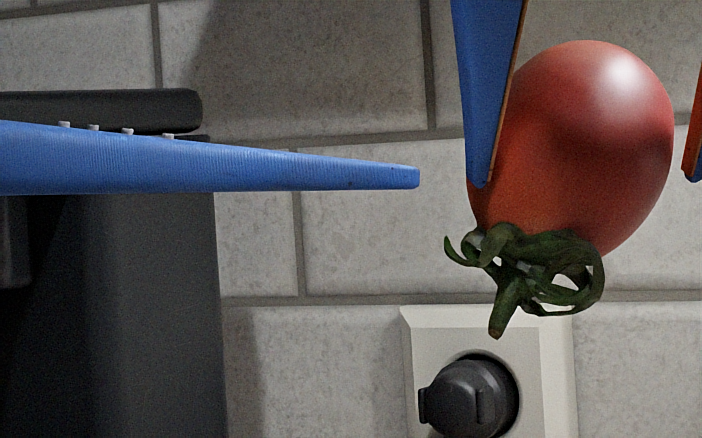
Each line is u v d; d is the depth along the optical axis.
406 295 0.941
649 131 0.562
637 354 0.881
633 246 0.880
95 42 1.024
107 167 0.525
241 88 0.980
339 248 0.956
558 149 0.551
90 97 0.797
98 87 1.024
